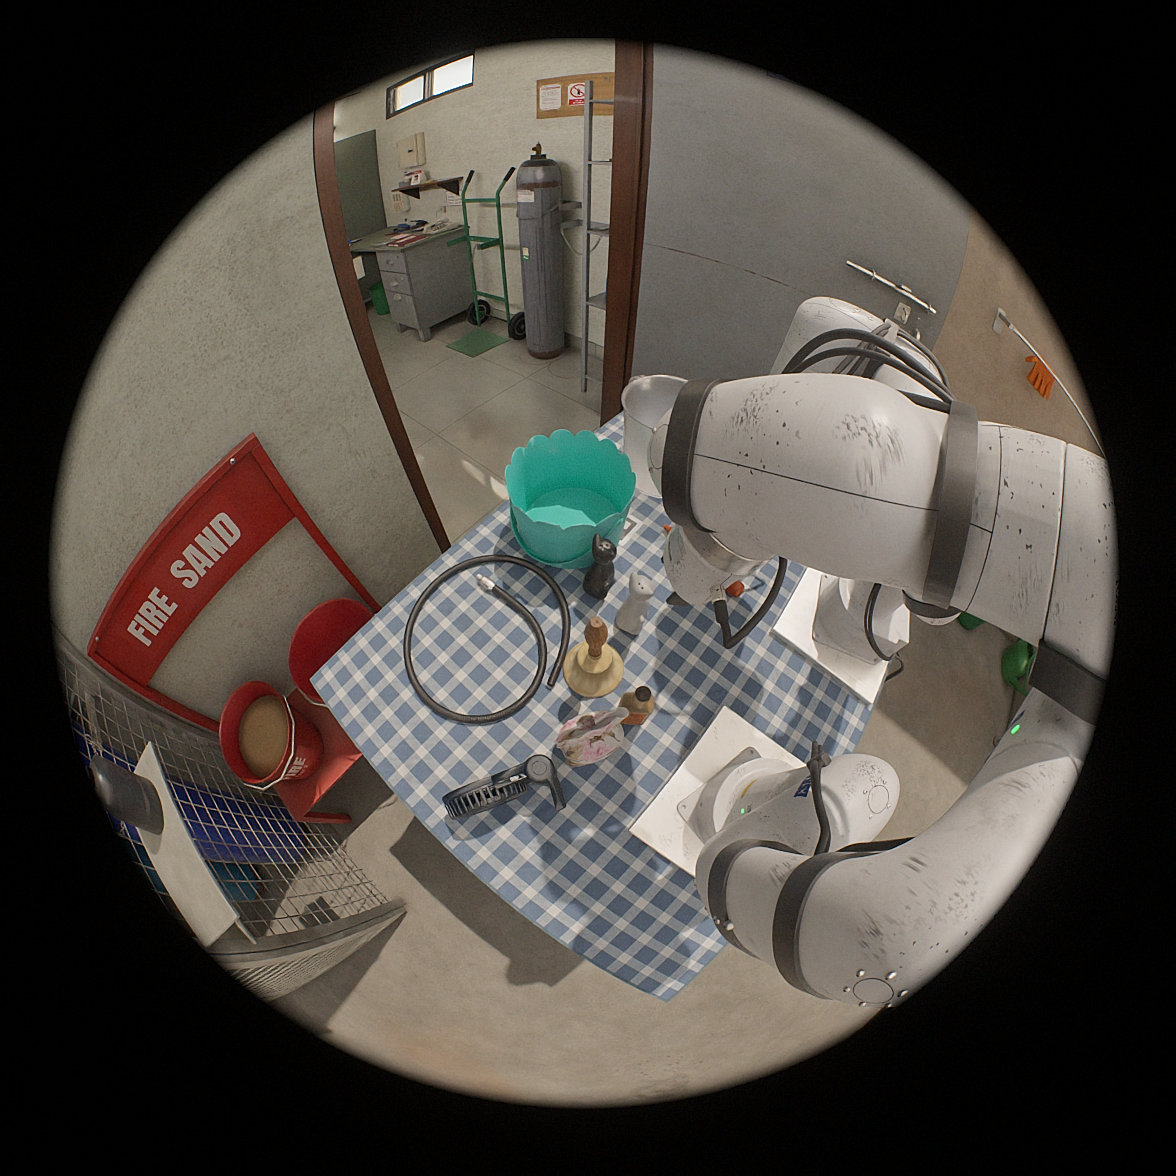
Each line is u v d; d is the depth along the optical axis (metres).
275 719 0.794
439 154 1.624
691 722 0.528
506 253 2.127
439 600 0.617
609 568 0.583
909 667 1.367
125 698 0.446
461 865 1.046
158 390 0.350
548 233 1.649
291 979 0.472
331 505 0.844
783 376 0.144
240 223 0.278
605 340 1.510
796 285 0.906
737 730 0.508
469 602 0.616
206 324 0.368
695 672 0.564
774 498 0.139
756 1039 0.598
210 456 0.523
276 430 0.624
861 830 0.201
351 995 0.680
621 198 0.975
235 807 0.739
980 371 0.907
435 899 0.977
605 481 0.688
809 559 0.143
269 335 0.493
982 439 0.092
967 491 0.091
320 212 0.395
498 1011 0.752
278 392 0.581
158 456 0.415
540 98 1.013
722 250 0.941
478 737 0.515
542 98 1.011
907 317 0.755
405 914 0.934
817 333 0.294
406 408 2.124
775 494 0.138
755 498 0.149
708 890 0.178
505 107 1.136
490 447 1.937
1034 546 0.069
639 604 0.549
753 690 0.549
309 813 0.878
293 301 0.488
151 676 0.526
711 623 0.603
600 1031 0.712
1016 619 0.084
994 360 0.815
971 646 1.395
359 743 0.500
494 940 0.915
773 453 0.136
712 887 0.174
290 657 0.834
